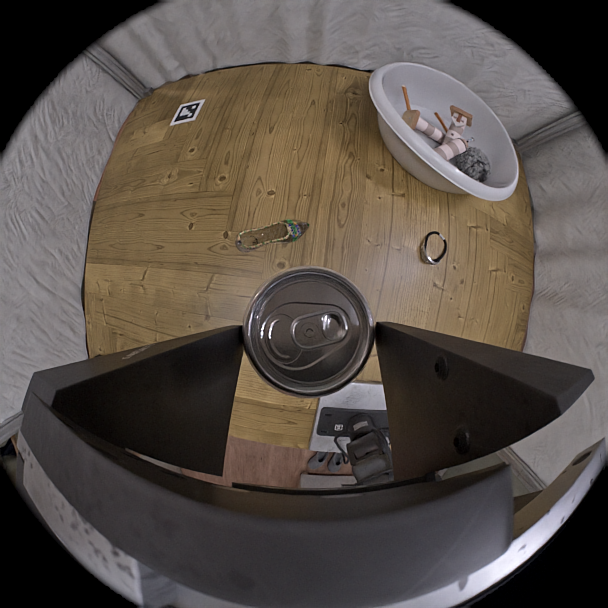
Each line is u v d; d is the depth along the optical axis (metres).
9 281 0.125
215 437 0.068
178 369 0.053
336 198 0.390
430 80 0.232
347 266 0.409
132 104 0.316
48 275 0.274
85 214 0.372
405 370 0.065
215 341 0.078
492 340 0.423
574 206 0.169
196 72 0.313
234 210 0.397
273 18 0.136
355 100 0.346
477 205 0.376
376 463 0.265
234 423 0.466
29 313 0.211
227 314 0.428
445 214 0.385
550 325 0.316
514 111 0.185
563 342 0.258
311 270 0.095
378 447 0.292
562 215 0.229
